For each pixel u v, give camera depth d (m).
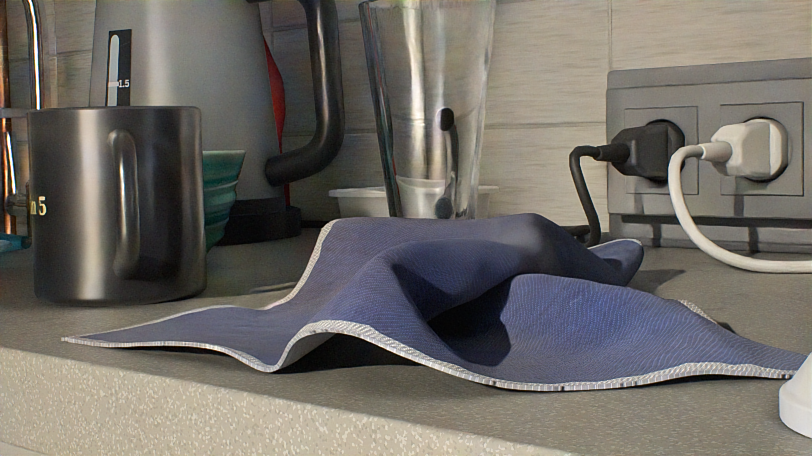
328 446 0.371
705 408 0.357
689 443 0.317
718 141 0.755
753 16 0.927
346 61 1.225
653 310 0.424
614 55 1.013
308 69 1.263
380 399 0.380
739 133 0.756
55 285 0.621
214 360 0.457
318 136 0.988
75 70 1.554
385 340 0.383
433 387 0.397
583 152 0.778
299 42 1.269
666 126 0.827
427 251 0.437
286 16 1.280
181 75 0.967
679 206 0.708
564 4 1.043
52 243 0.620
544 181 1.069
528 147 1.079
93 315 0.587
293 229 1.018
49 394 0.477
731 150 0.755
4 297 0.668
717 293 0.611
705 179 0.817
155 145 0.618
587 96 1.033
